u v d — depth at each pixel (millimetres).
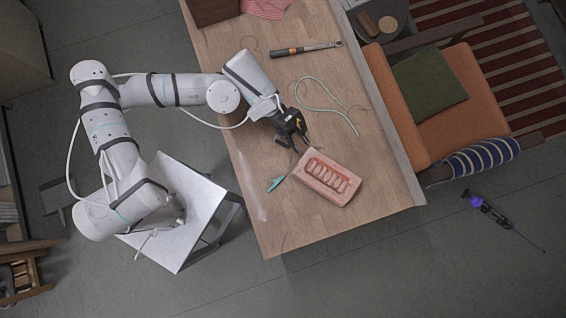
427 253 1827
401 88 1468
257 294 1799
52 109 2006
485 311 1770
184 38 2082
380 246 1837
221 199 1121
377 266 1818
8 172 1817
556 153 1920
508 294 1784
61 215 1834
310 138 1132
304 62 1183
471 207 1870
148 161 1941
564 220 1851
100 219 698
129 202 704
